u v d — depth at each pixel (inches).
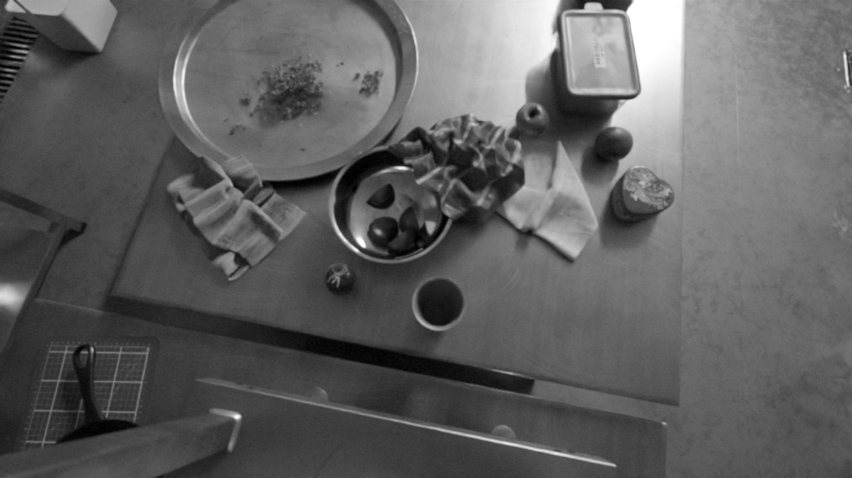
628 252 32.56
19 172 73.33
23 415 30.66
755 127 75.62
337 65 37.27
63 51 80.55
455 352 30.44
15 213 71.17
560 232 32.85
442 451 16.48
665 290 31.71
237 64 37.46
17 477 7.75
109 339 32.18
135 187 72.49
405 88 35.75
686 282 67.63
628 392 29.65
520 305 31.40
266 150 35.02
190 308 31.38
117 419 28.96
